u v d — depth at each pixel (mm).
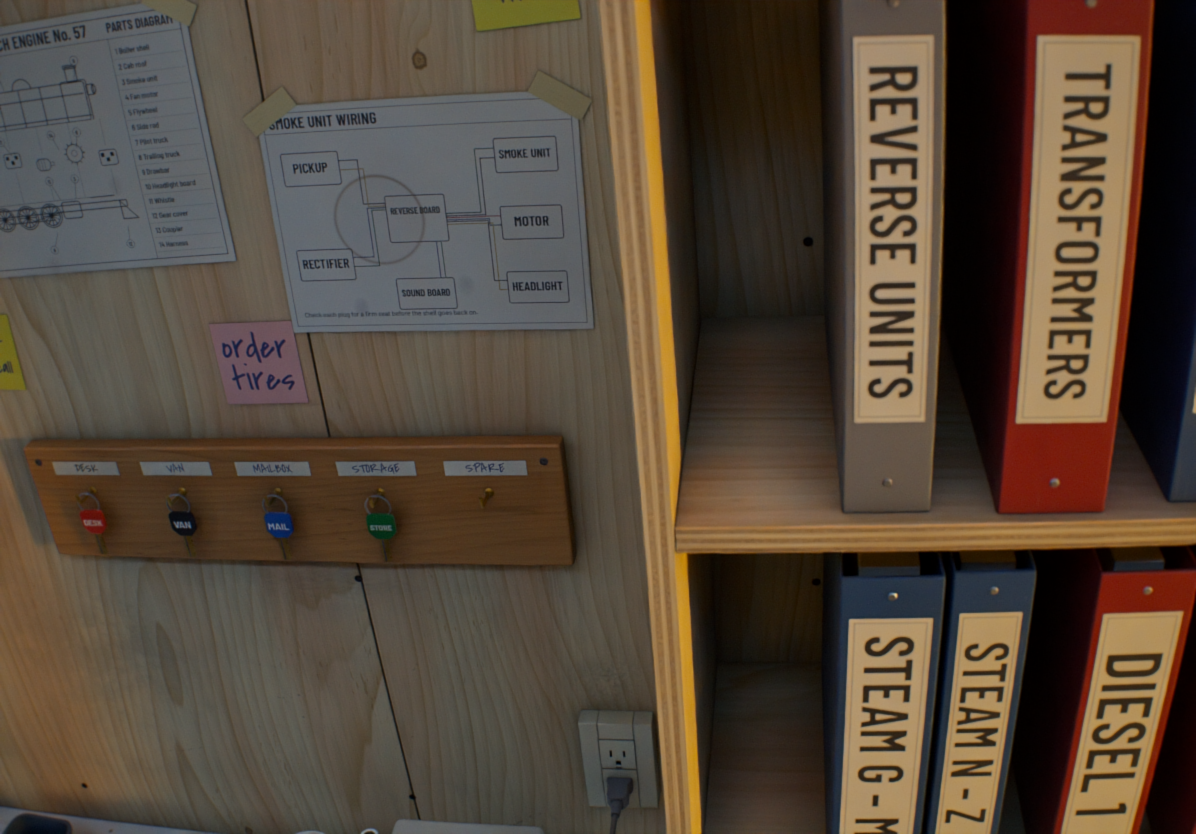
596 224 906
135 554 1093
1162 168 636
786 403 794
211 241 952
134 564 1127
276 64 877
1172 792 800
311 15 856
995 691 722
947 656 715
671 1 735
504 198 904
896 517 664
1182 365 617
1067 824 764
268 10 858
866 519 665
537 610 1085
